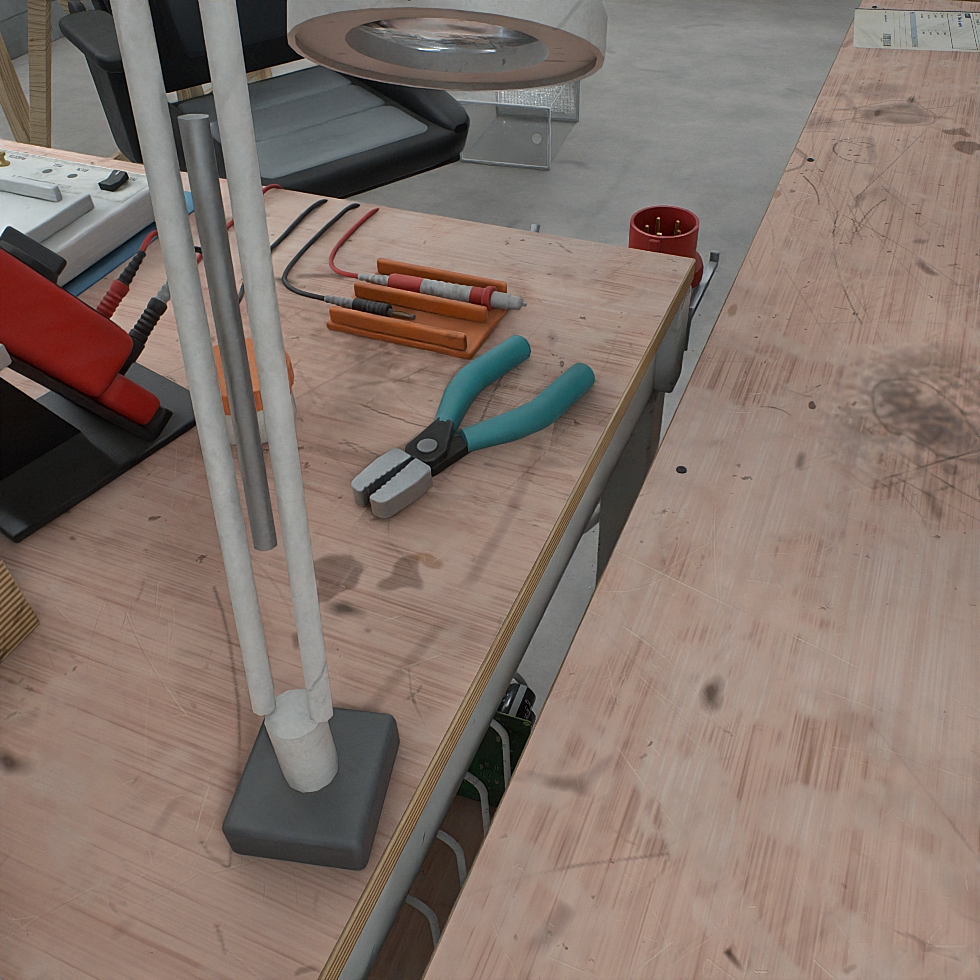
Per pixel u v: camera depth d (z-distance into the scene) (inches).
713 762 17.51
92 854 14.64
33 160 30.91
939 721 17.97
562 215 100.21
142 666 17.24
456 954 15.20
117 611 18.23
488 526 19.51
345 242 28.72
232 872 14.32
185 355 10.52
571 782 17.32
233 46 8.74
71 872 14.44
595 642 19.64
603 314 25.22
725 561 21.16
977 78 41.05
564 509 19.83
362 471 20.02
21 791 15.49
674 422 24.83
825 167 35.48
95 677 17.10
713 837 16.45
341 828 13.85
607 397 22.55
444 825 43.46
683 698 18.55
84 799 15.33
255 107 71.79
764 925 15.35
